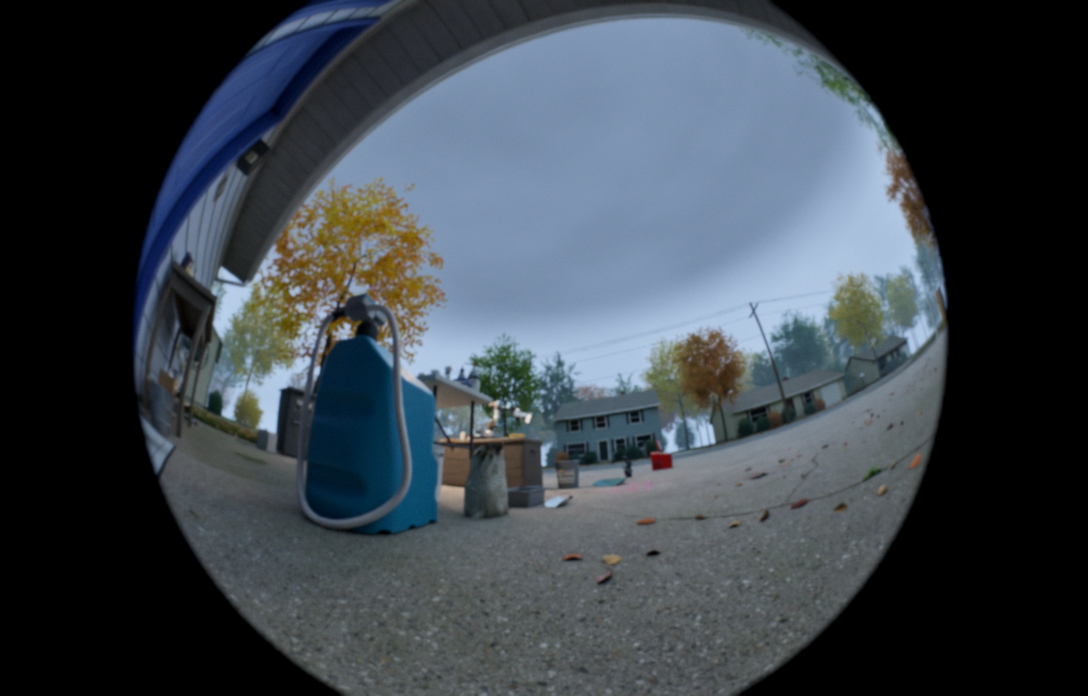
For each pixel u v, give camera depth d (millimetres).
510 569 444
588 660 134
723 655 69
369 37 669
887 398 902
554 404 39487
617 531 700
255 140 628
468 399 1750
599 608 258
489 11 728
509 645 171
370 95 1109
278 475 924
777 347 30568
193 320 765
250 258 2097
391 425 734
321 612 121
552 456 37832
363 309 845
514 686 90
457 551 543
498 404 3041
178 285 403
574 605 277
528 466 2479
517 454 2473
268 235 1913
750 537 354
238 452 998
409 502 718
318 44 383
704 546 407
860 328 14610
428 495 841
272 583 110
